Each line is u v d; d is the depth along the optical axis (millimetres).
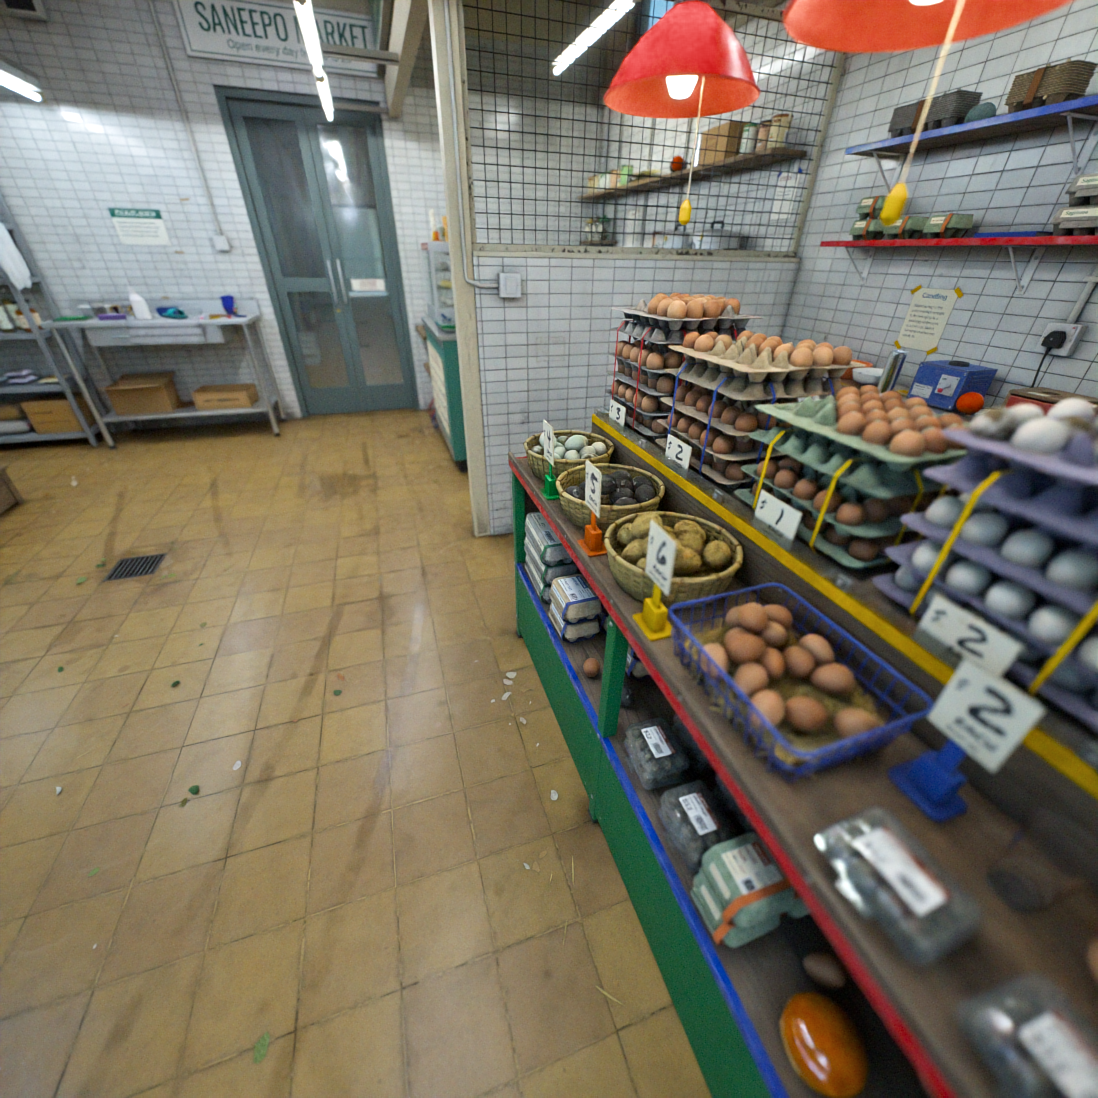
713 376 1050
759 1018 691
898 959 445
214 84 3131
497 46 3463
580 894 1137
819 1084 613
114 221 3299
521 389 2218
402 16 2119
